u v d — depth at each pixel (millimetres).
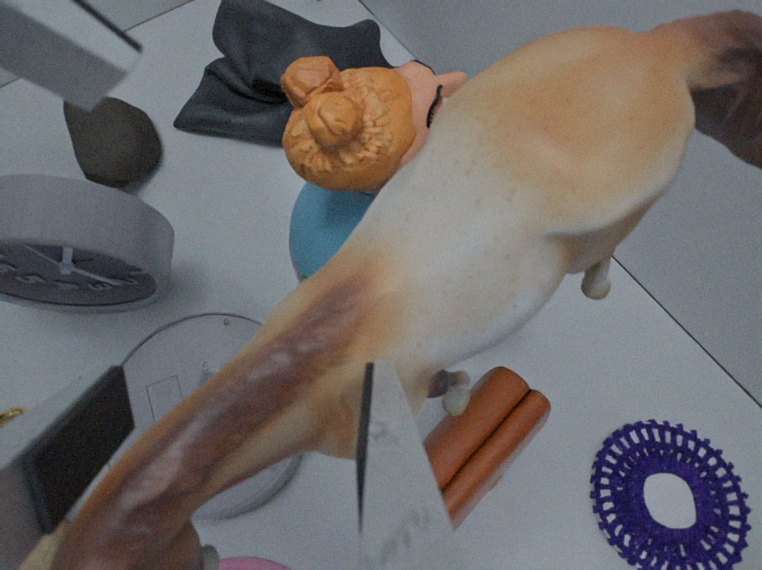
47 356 411
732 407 392
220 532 360
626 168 108
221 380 109
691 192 342
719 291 367
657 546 347
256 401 106
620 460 368
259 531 360
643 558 346
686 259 376
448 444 307
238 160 484
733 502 357
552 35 126
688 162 332
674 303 411
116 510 95
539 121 110
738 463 377
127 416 120
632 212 113
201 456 100
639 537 349
